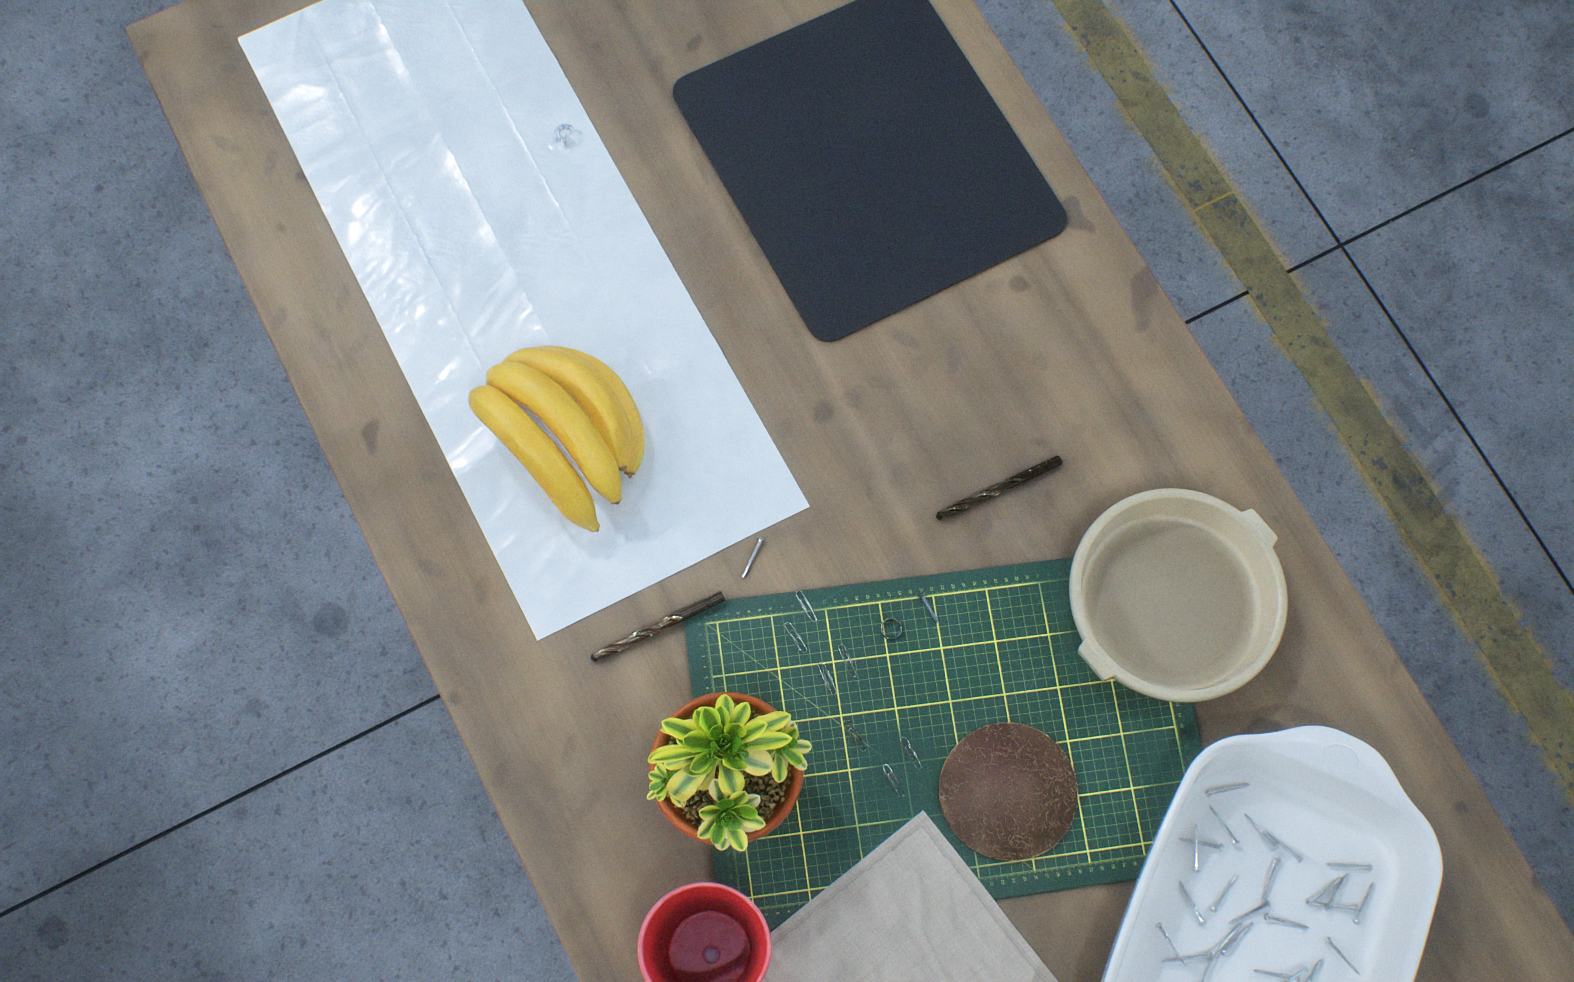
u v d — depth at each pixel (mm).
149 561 2441
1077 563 1616
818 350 1727
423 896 2313
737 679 1620
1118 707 1623
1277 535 1683
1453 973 1560
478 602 1637
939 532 1673
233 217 1751
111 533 2451
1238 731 1623
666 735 1501
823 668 1626
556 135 1788
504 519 1662
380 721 2383
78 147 2637
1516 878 1588
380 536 1654
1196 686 1621
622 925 1551
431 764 2367
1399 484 2537
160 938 2284
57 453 2485
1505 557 2508
